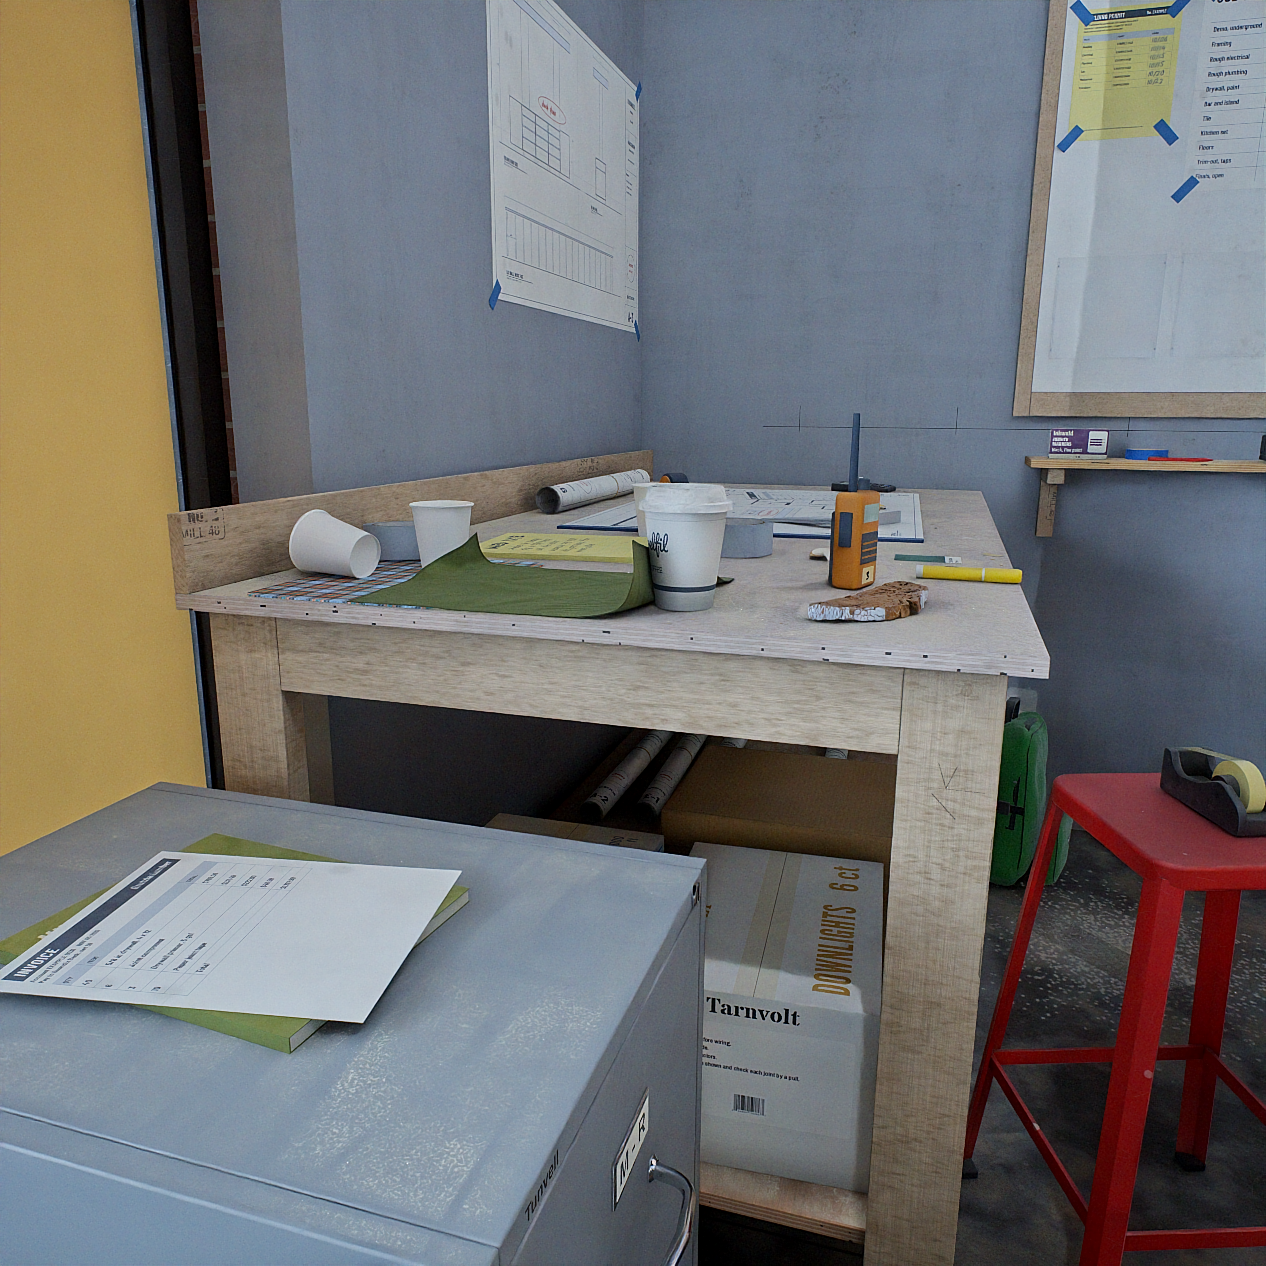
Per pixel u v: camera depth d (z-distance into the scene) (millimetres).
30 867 874
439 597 1054
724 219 2595
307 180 1292
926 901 924
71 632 1200
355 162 1391
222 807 1007
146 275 1273
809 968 1152
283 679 1091
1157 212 2289
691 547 980
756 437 2692
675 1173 759
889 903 935
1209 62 2198
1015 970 1365
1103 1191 1085
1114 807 1171
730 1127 1140
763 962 1164
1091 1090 1640
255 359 1336
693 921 860
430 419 1644
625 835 1508
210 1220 508
